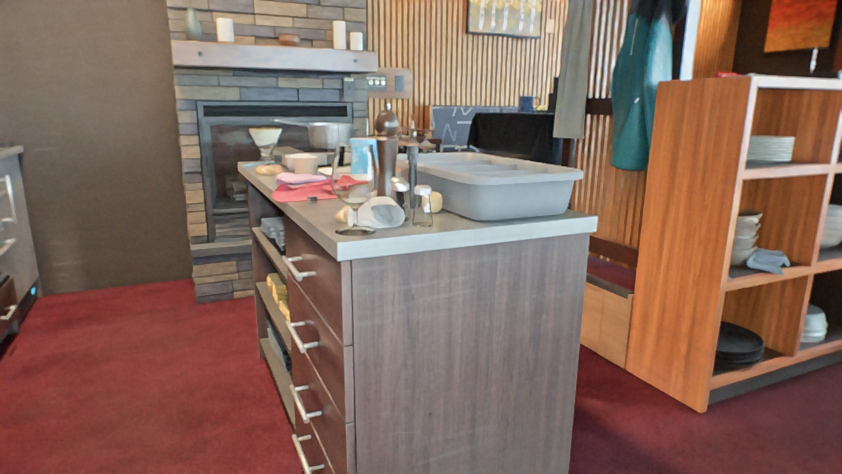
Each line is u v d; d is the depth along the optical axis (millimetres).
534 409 1249
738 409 2065
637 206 2474
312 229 1099
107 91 3129
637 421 1980
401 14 3751
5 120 2958
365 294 994
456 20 3936
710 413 2036
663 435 1896
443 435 1150
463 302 1094
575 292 1220
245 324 2825
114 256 3341
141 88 3199
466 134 4081
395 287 1018
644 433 1907
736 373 2097
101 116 3145
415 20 3790
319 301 1147
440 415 1134
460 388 1141
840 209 2412
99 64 3083
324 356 1154
